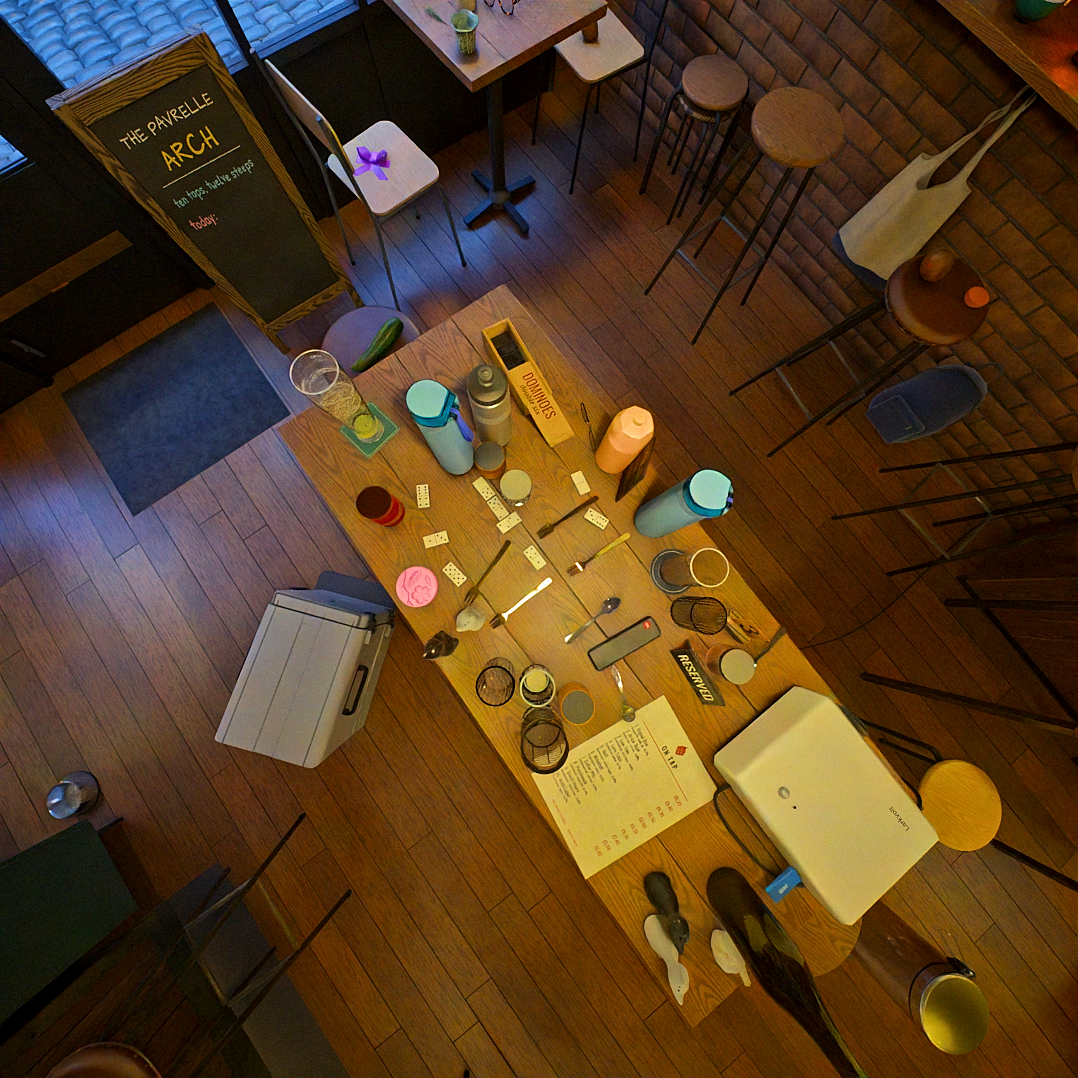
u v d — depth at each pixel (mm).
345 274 1726
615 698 692
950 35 1132
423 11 1223
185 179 1221
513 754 674
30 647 1617
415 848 1546
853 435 1853
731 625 694
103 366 1808
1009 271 1329
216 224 1349
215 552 1696
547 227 1976
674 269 1959
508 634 704
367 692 1472
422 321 1881
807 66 1435
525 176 2018
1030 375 1443
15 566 1664
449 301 1900
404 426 756
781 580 1742
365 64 1560
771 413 1858
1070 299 1252
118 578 1669
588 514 731
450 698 1633
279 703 1209
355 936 1495
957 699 1297
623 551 731
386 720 1614
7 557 1668
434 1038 1451
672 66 1806
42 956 1138
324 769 1580
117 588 1662
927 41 1174
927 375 1577
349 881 1522
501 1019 1466
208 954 1471
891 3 1186
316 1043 1438
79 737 1572
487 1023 1463
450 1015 1464
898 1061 1475
